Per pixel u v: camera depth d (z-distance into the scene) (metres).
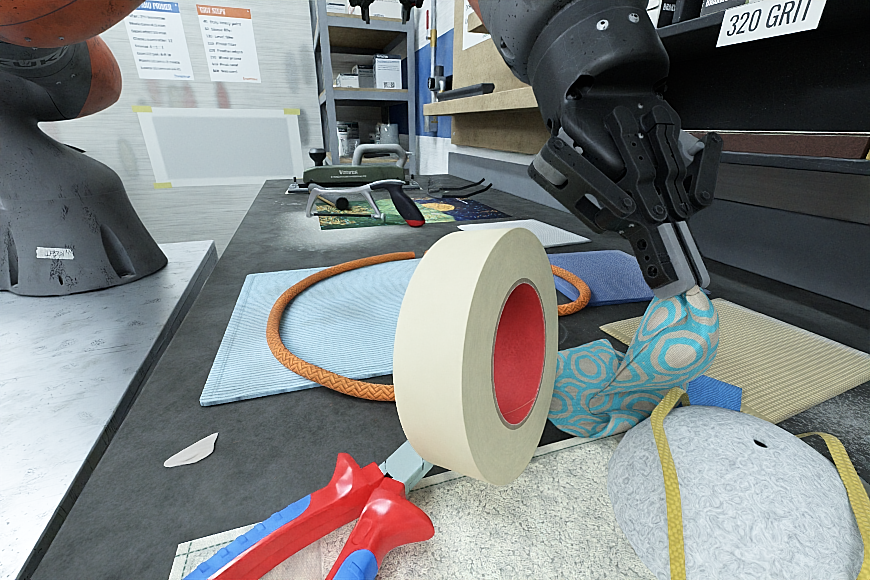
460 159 1.474
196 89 2.277
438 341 0.158
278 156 2.547
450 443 0.164
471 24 1.008
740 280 0.508
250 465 0.227
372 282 0.483
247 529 0.186
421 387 0.163
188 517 0.197
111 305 0.618
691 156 0.233
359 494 0.181
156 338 0.525
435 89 1.559
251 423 0.259
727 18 0.386
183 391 0.289
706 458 0.175
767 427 0.188
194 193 2.481
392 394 0.274
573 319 0.402
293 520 0.168
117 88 0.666
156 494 0.209
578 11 0.216
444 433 0.163
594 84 0.218
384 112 2.616
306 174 1.118
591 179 0.200
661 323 0.203
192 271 0.763
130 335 0.530
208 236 2.605
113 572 0.172
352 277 0.498
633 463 0.196
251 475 0.220
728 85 0.557
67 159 0.639
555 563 0.173
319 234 0.709
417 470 0.196
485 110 0.990
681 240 0.203
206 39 2.202
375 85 1.999
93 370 0.455
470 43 1.298
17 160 0.594
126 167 2.318
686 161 0.234
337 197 0.890
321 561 0.173
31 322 0.563
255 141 2.473
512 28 0.244
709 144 0.229
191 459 0.229
